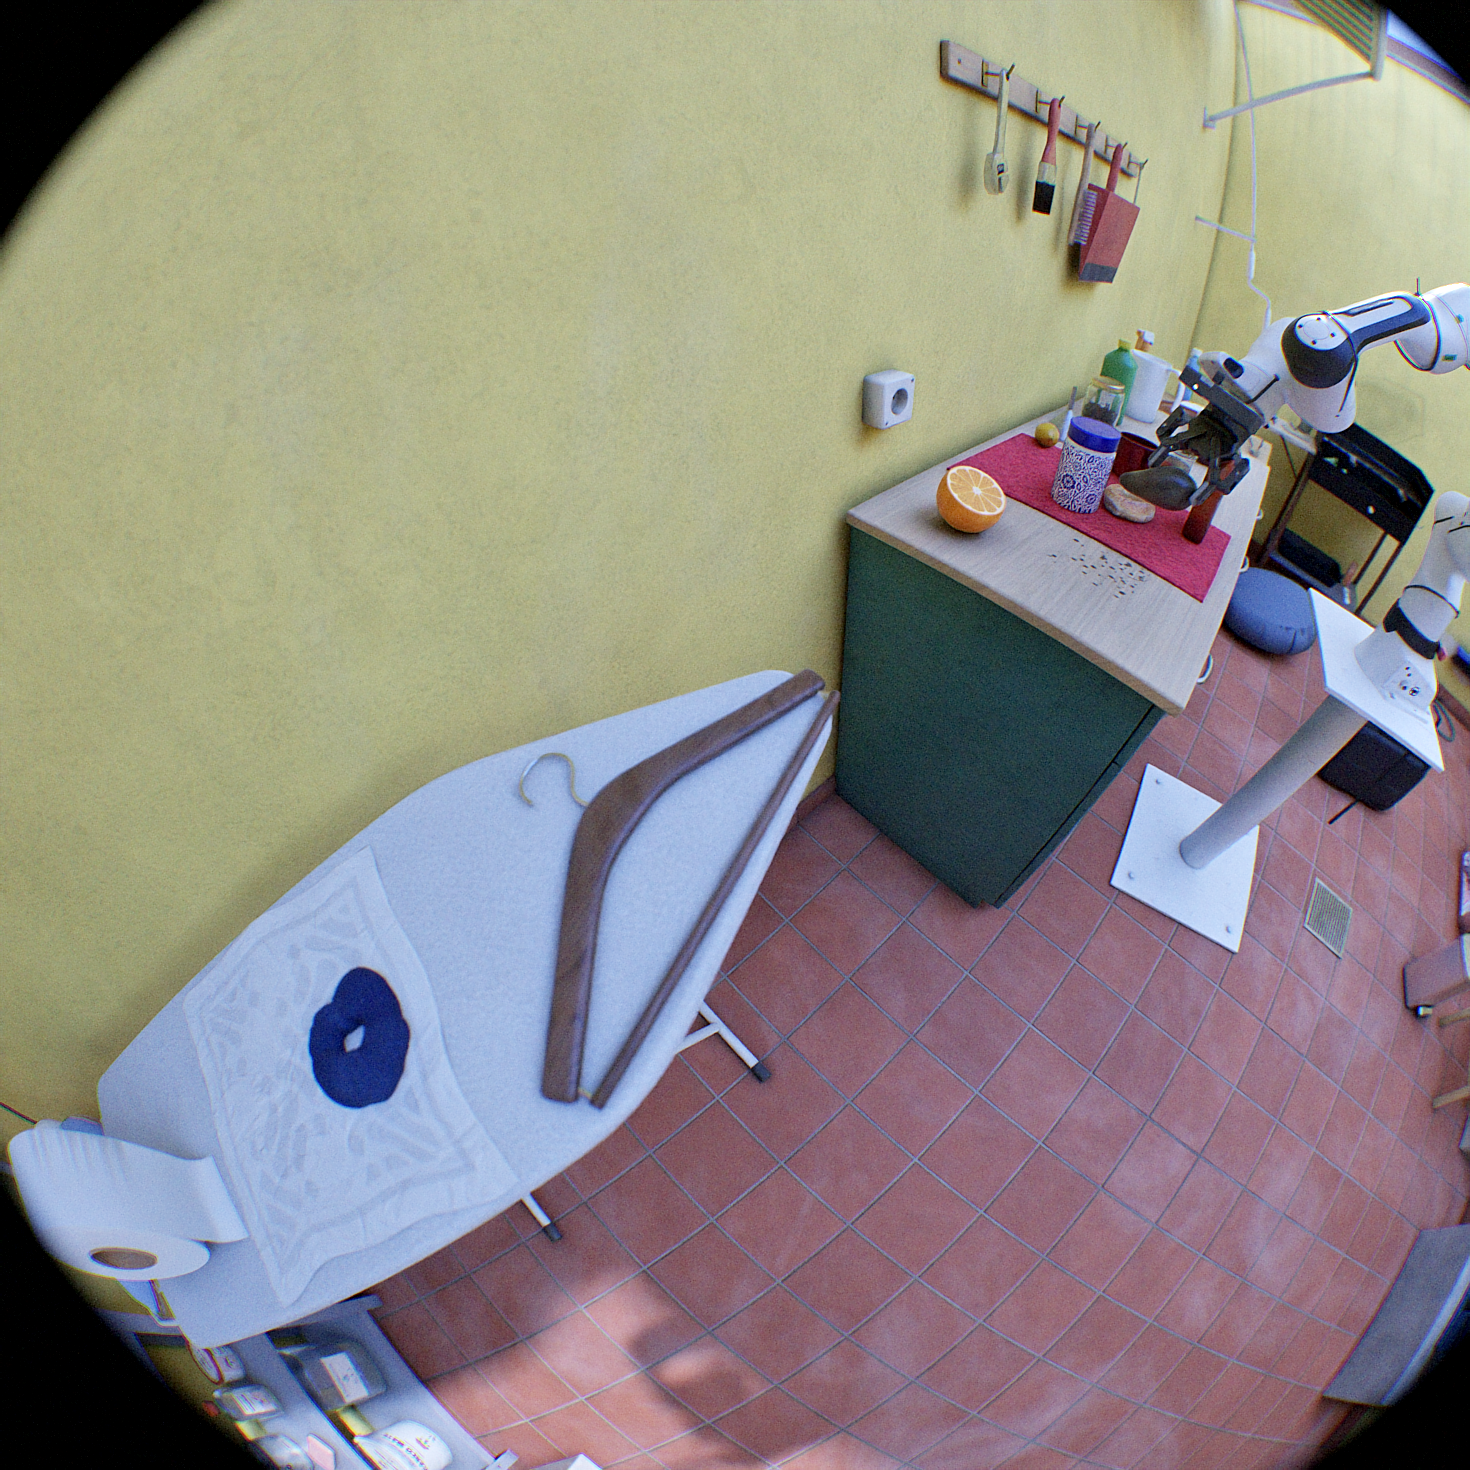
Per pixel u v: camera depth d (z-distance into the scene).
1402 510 1.329
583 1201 0.813
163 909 0.292
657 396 0.471
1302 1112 0.744
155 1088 0.209
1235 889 1.169
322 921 0.370
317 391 0.252
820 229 0.452
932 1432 0.410
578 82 0.210
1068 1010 1.052
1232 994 1.001
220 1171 0.186
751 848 0.415
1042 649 0.667
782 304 0.493
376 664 0.411
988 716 0.822
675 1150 0.902
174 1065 0.237
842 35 0.270
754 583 0.749
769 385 0.556
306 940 0.355
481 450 0.382
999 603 0.662
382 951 0.360
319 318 0.220
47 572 0.121
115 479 0.150
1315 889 1.127
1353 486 1.342
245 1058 0.271
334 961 0.348
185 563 0.229
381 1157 0.249
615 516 0.524
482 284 0.292
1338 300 1.108
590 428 0.444
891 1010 1.093
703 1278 0.713
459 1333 0.524
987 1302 0.639
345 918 0.375
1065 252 0.764
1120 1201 0.742
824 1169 0.876
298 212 0.154
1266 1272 0.481
